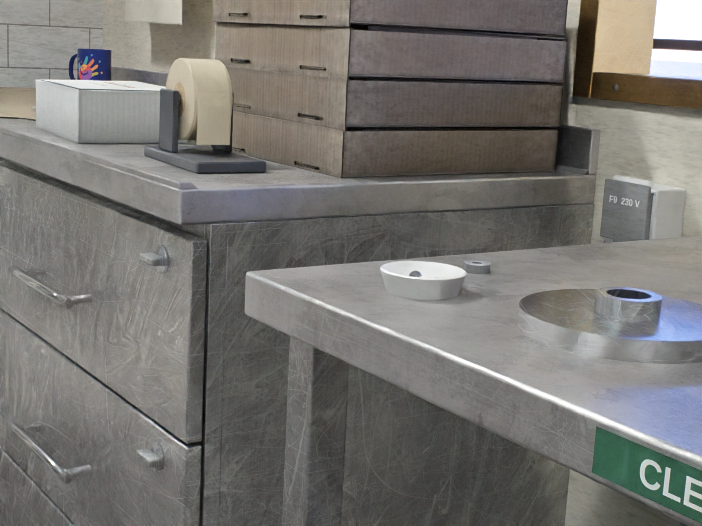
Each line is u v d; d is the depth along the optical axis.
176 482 1.295
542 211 1.493
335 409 0.997
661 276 1.071
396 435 1.428
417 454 1.453
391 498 1.443
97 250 1.452
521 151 1.501
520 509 1.576
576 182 1.517
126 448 1.414
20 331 1.740
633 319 0.823
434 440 1.465
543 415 0.694
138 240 1.341
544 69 1.495
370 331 0.844
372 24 1.341
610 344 0.775
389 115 1.375
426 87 1.397
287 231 1.284
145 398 1.354
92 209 1.457
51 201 1.585
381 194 1.346
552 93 1.512
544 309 0.842
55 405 1.627
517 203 1.466
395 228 1.366
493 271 1.054
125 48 2.834
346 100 1.336
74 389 1.556
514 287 0.990
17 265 1.731
